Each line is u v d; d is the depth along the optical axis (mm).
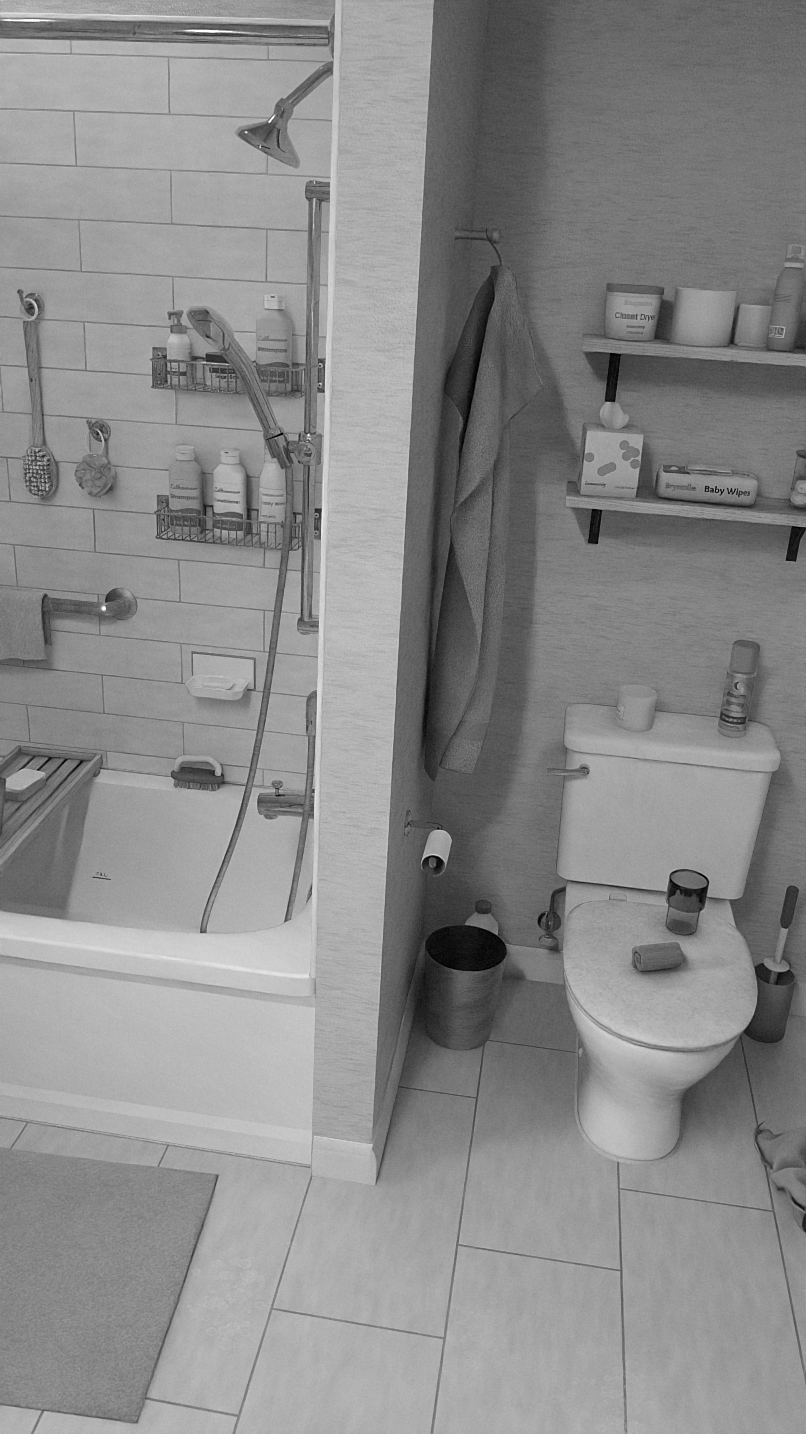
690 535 2420
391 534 1741
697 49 2078
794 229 2167
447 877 2832
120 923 2873
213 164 2274
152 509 2573
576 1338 1936
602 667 2562
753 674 2379
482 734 2314
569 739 2410
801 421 2298
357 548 1758
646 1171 2304
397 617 1791
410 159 1537
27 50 2244
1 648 2676
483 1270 2058
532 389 2028
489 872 2809
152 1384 1817
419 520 1903
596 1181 2272
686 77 2098
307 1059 2177
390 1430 1766
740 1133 2418
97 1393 1786
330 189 1568
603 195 2196
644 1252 2114
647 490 2361
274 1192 2203
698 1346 1933
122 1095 2286
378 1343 1908
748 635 2483
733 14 2048
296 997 2114
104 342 2445
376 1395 1820
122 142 2284
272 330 2304
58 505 2604
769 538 2397
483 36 2077
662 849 2479
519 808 2729
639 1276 2062
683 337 2152
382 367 1648
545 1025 2727
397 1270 2049
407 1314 1964
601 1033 2090
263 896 2798
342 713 1869
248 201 2291
